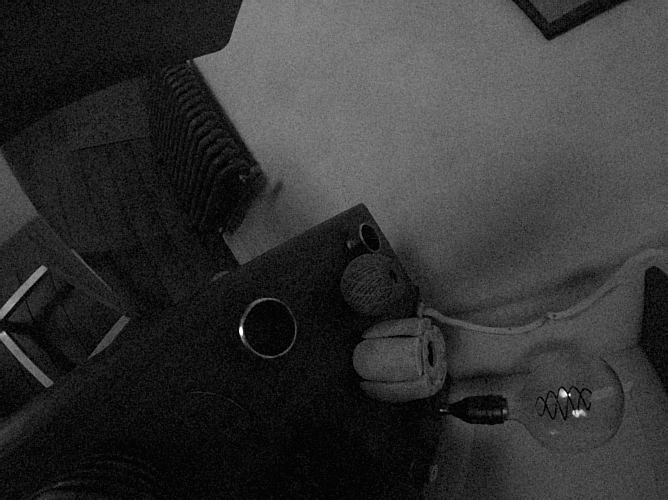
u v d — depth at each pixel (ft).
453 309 1.835
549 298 1.159
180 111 1.915
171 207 3.164
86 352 1.574
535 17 0.486
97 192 2.225
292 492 0.294
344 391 0.581
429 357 0.615
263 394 0.426
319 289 0.678
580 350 0.578
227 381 0.386
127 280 2.314
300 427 0.443
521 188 1.112
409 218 1.715
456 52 0.924
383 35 1.089
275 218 2.687
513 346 0.800
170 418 0.275
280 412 0.431
